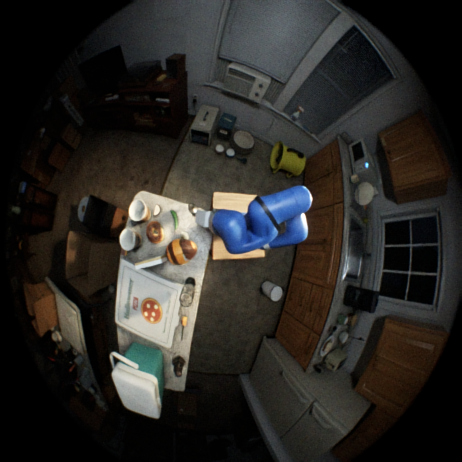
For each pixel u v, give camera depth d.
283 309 1.671
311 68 0.583
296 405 0.610
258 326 1.680
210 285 1.545
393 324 0.420
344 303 0.953
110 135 1.187
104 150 1.169
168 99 0.929
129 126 1.187
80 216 0.852
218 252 0.806
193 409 0.923
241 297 1.637
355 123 0.866
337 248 1.098
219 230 0.356
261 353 1.483
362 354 0.702
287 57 0.584
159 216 0.614
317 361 0.879
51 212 0.716
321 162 1.509
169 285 0.572
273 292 1.454
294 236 0.434
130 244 0.533
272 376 1.097
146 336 0.511
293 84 0.839
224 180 1.651
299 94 0.944
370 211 1.025
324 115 1.039
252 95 1.050
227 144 1.687
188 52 0.620
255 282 1.696
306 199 0.329
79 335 0.438
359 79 0.392
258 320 1.684
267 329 1.715
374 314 0.788
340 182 1.158
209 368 1.453
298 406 0.586
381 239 0.973
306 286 1.384
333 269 1.083
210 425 1.286
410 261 0.533
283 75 0.797
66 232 0.930
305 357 0.990
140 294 0.526
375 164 0.978
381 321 0.668
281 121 1.395
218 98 1.260
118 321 0.469
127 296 0.503
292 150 1.440
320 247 1.329
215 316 1.536
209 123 1.341
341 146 1.120
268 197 0.344
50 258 0.713
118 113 0.900
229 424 1.397
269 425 0.642
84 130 0.937
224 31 0.417
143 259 0.581
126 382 0.252
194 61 0.742
